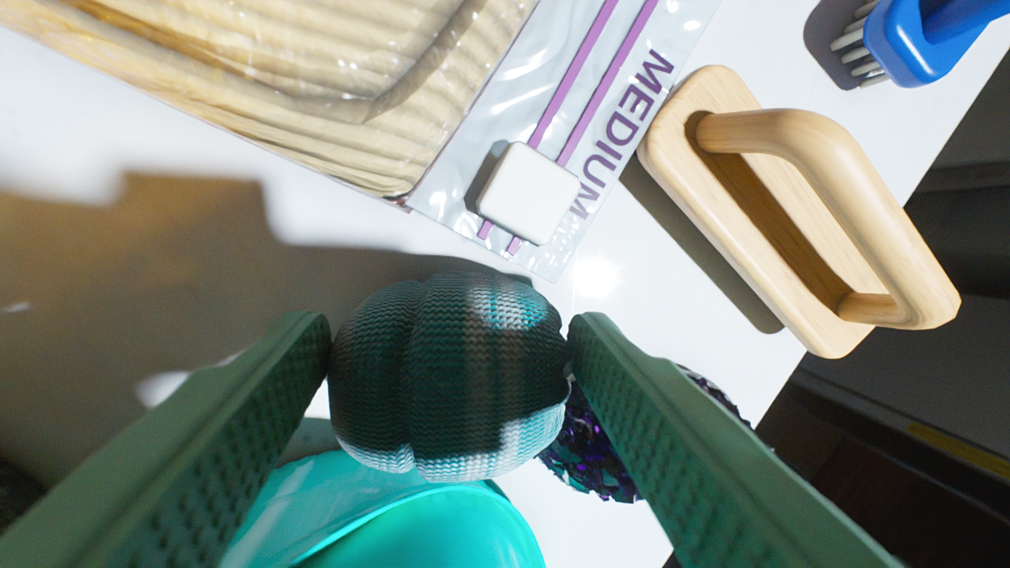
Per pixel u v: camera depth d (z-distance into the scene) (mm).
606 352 95
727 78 121
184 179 126
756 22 146
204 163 126
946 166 756
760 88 153
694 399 74
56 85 115
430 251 145
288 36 80
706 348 176
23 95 115
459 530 127
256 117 88
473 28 91
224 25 78
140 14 76
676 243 162
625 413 85
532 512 180
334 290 142
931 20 126
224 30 78
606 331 104
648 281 163
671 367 86
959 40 132
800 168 102
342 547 104
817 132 94
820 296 146
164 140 123
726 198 130
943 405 847
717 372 180
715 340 176
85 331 132
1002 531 1868
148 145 123
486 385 95
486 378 95
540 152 109
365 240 140
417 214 141
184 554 50
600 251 157
